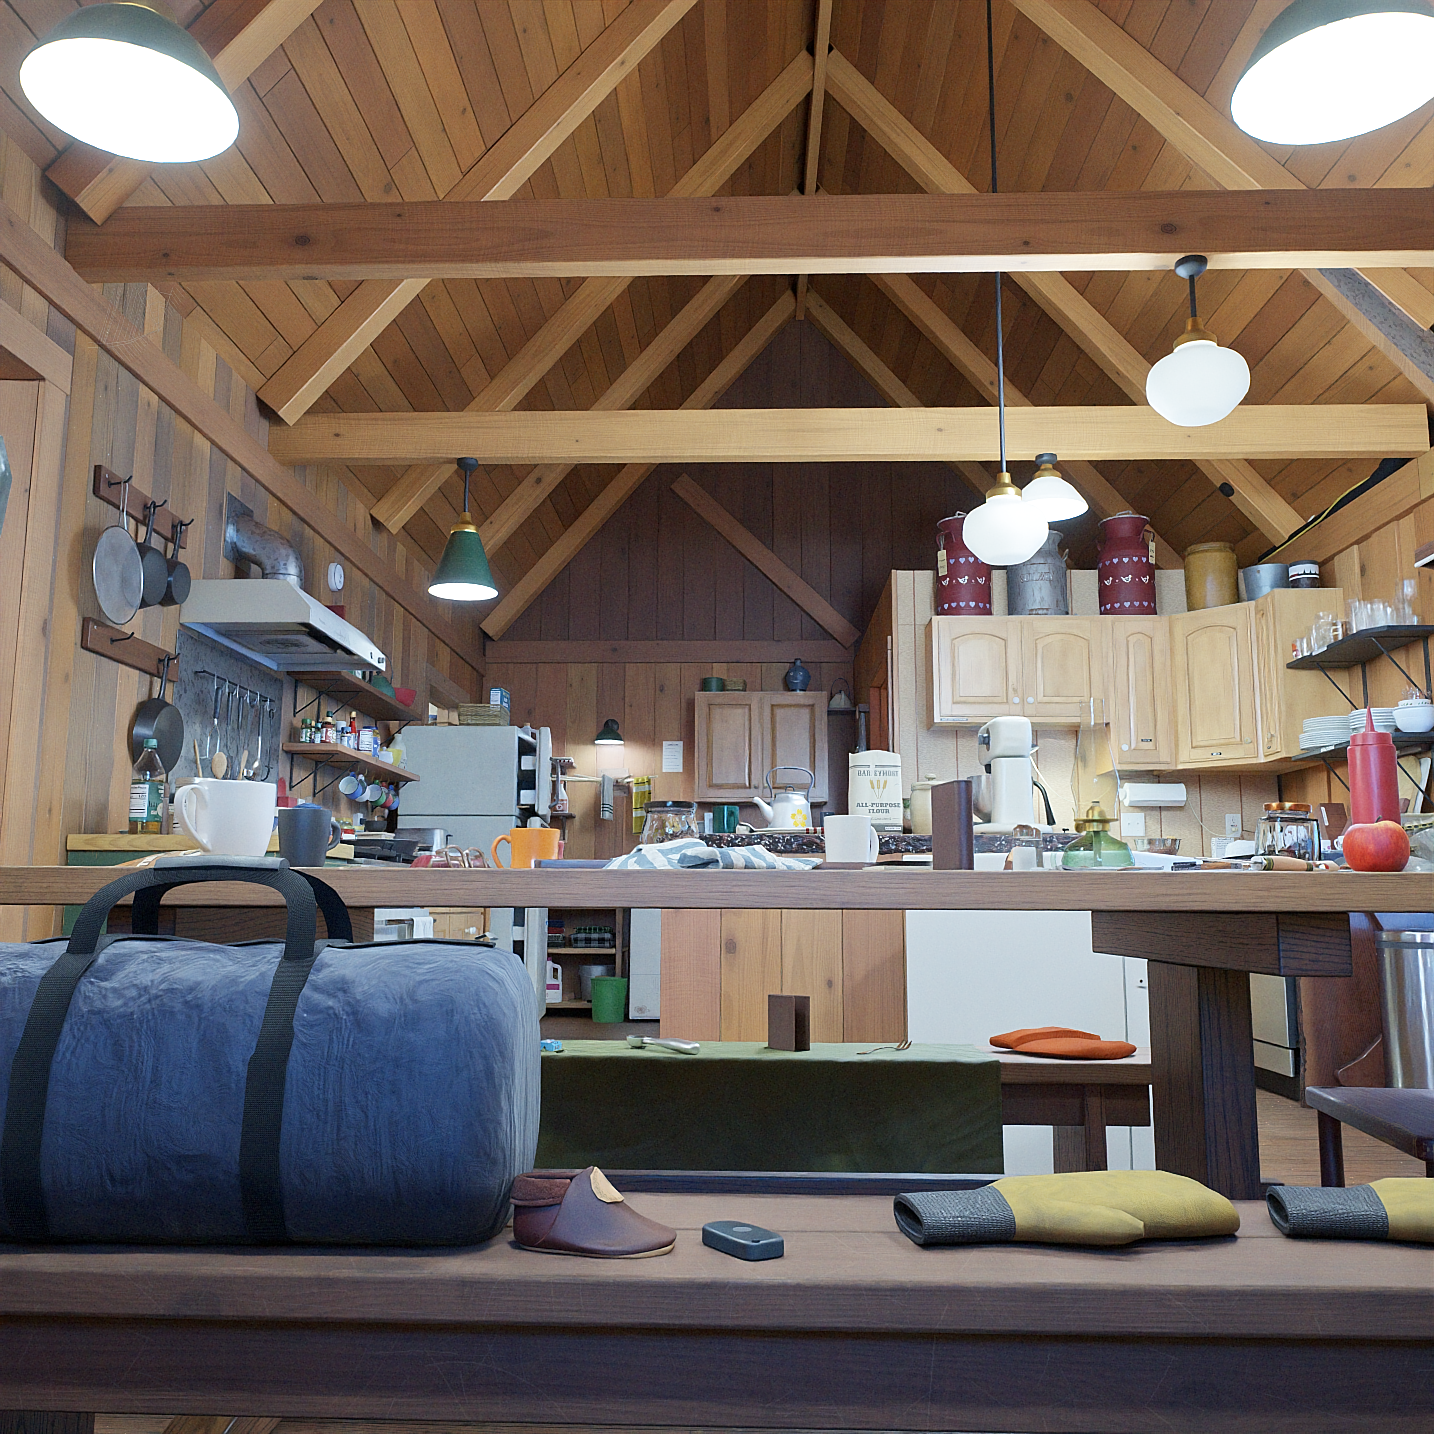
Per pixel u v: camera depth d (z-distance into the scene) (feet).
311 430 16.913
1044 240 11.553
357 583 20.778
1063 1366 3.110
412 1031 3.322
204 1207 3.256
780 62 21.978
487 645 30.444
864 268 11.784
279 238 11.832
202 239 11.860
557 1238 3.284
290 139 13.756
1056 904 4.419
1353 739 5.115
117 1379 3.186
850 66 22.221
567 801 29.567
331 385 17.788
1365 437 16.375
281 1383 3.171
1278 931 4.591
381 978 3.439
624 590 30.617
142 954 3.524
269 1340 3.186
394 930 15.034
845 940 11.893
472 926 19.690
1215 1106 5.387
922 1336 3.132
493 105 16.251
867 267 11.765
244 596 14.285
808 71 22.236
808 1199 3.945
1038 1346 3.118
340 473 19.736
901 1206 3.618
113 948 3.575
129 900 4.540
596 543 30.811
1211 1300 3.051
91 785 12.382
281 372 16.502
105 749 12.651
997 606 21.896
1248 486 20.880
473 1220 3.298
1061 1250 3.360
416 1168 3.226
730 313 28.887
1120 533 21.172
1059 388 24.384
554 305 21.567
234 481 15.816
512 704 30.316
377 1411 3.153
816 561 30.547
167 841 11.870
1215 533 23.431
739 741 28.931
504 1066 3.372
